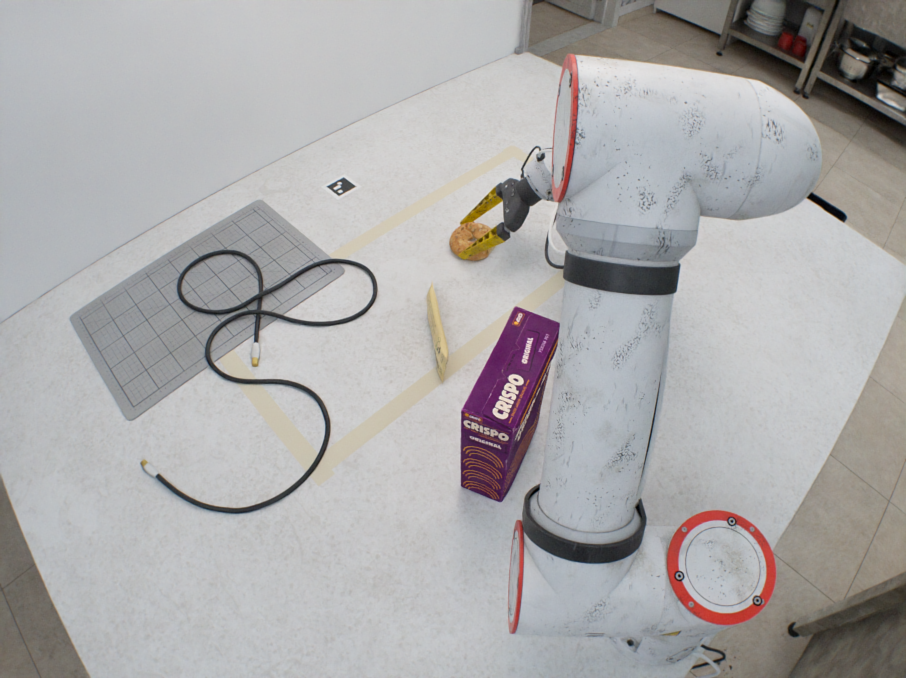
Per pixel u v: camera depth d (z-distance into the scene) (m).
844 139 2.745
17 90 0.723
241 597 0.660
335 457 0.787
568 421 0.463
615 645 0.629
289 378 0.866
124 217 1.015
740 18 3.235
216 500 0.739
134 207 1.020
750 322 0.952
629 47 3.241
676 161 0.377
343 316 0.943
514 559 0.555
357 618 0.653
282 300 0.958
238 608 0.651
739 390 0.864
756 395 0.859
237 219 1.087
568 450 0.467
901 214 2.357
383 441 0.804
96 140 0.880
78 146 0.861
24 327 0.915
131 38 0.816
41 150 0.811
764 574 0.485
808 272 1.035
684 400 0.853
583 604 0.485
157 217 1.074
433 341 0.876
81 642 0.601
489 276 1.004
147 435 0.795
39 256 0.917
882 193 2.451
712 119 0.366
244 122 1.092
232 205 1.118
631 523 0.491
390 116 1.325
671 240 0.395
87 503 0.722
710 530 0.515
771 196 0.389
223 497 0.743
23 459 0.755
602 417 0.445
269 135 1.158
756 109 0.366
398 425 0.821
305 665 0.614
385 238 1.060
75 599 0.635
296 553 0.700
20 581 1.280
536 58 1.538
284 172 1.186
